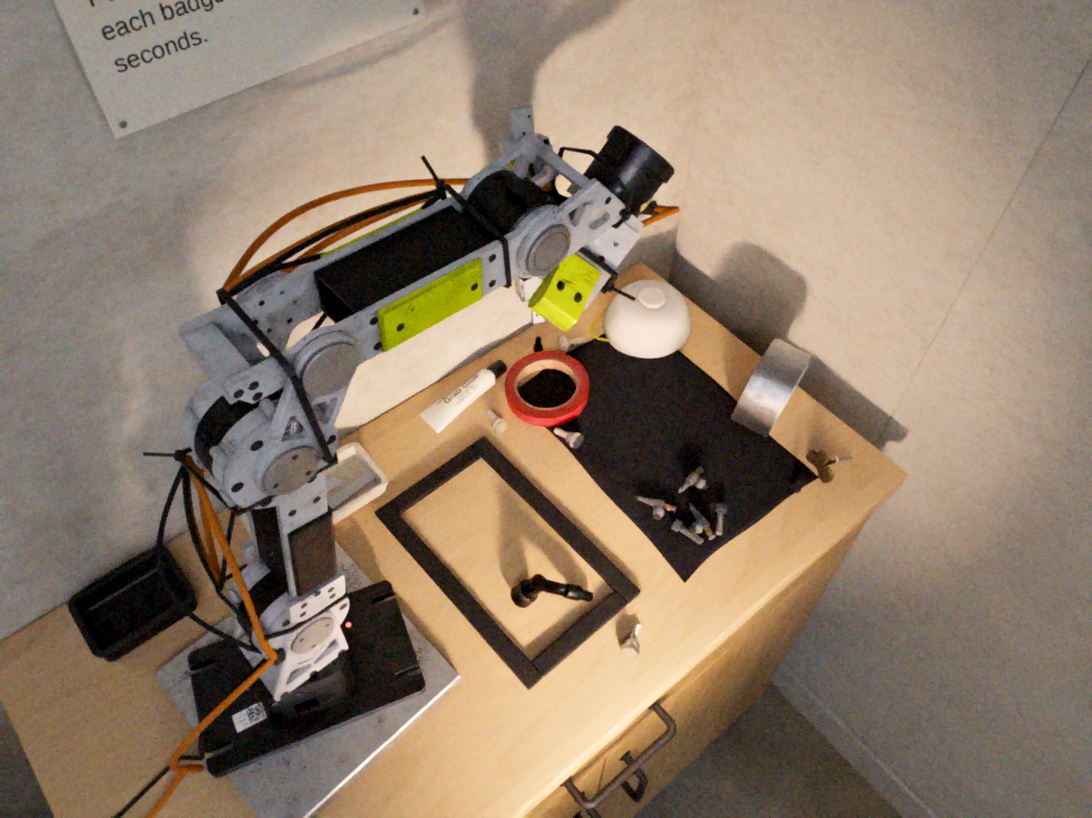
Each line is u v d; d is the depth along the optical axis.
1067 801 1.275
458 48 0.825
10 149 0.626
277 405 0.579
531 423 1.101
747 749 1.726
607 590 0.970
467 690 0.901
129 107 0.655
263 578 0.749
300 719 0.853
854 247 1.057
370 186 0.709
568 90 0.959
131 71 0.640
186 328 0.547
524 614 0.951
